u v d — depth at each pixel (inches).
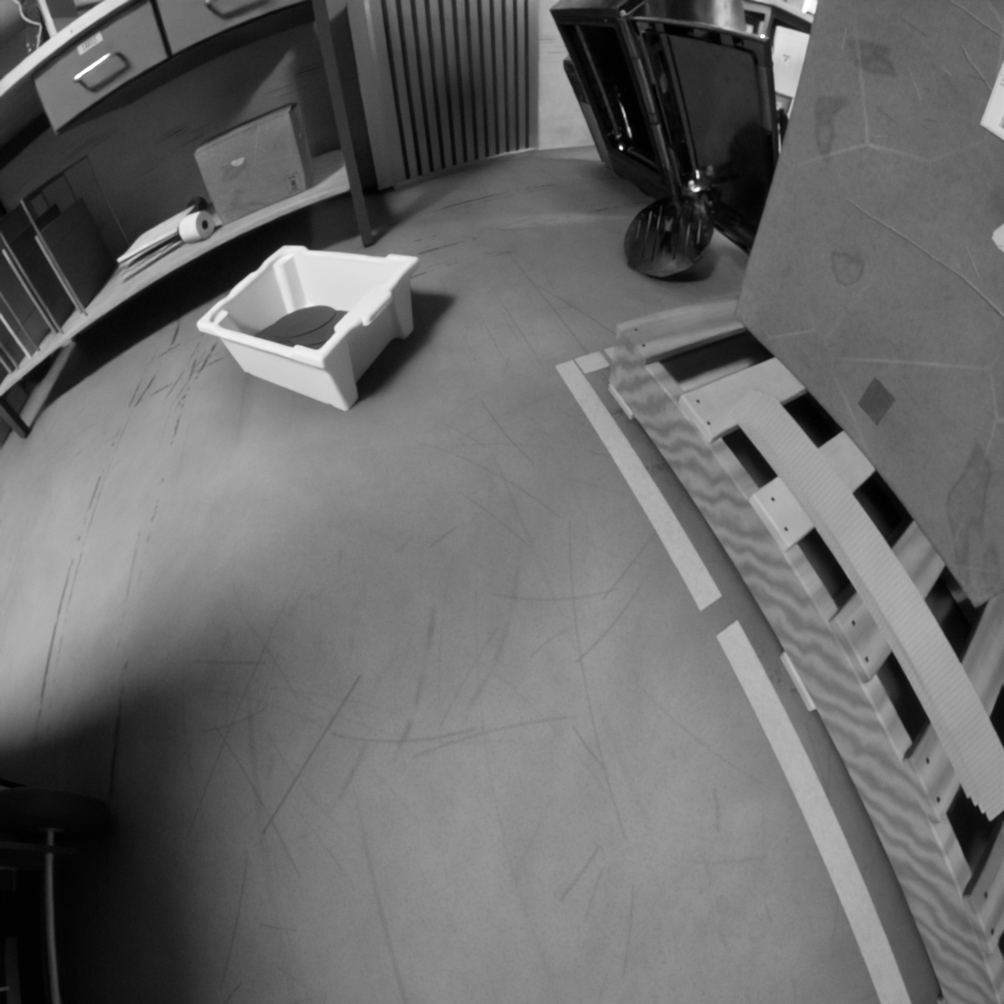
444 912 15.04
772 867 14.53
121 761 17.60
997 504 12.18
